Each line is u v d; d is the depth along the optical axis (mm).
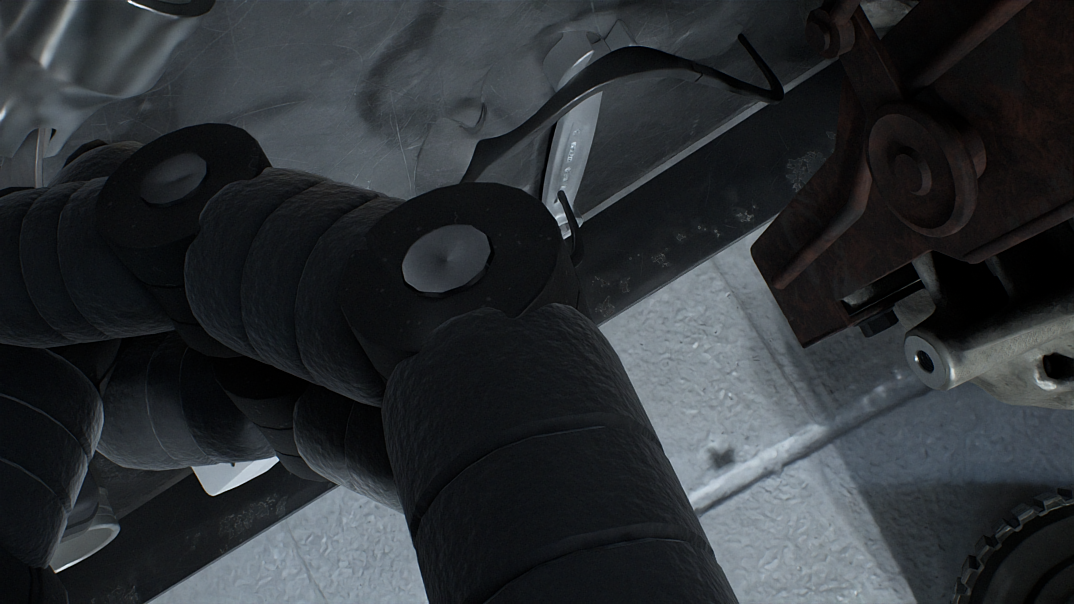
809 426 793
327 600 893
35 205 142
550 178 697
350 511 892
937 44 383
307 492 891
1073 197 358
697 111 757
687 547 93
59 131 342
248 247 128
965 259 419
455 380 104
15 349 150
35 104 323
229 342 134
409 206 123
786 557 791
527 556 91
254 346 130
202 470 711
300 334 123
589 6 542
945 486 764
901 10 486
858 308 526
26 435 145
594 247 836
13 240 141
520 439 99
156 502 931
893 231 453
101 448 167
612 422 102
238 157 137
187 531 921
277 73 458
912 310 585
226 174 136
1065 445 743
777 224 534
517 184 711
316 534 900
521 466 96
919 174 384
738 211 806
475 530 95
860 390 785
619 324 839
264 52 440
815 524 787
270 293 124
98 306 140
